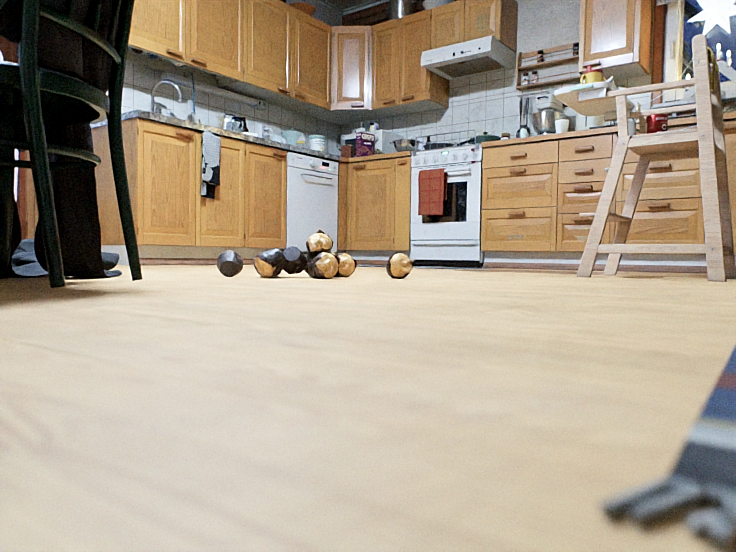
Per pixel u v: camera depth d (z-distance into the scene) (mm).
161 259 3550
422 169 4435
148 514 165
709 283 1907
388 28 4927
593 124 3908
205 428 247
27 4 1162
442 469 203
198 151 3678
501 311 805
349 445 227
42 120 1195
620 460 215
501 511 170
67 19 1249
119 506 170
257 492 181
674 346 501
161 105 4085
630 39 3782
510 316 738
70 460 207
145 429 244
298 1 5147
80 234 1606
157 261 3518
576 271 3459
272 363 396
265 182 4143
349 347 470
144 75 3975
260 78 4426
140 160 3359
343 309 801
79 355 417
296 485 187
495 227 4085
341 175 4822
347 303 903
